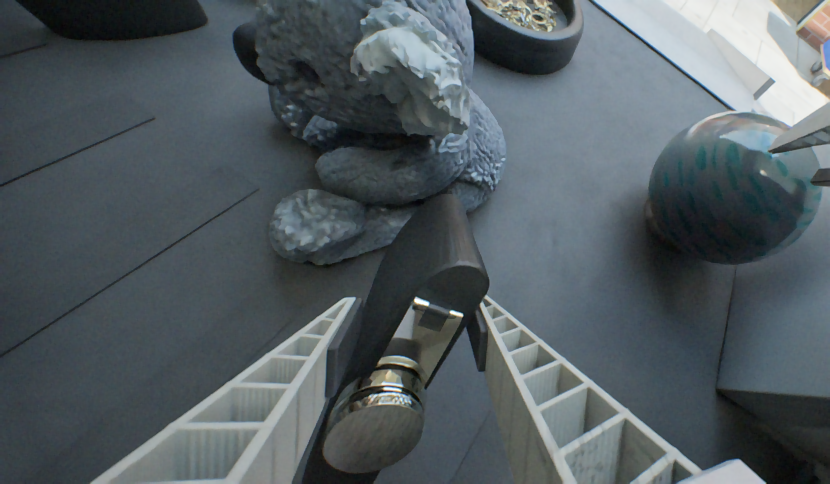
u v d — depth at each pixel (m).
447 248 0.097
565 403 0.056
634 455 0.051
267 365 0.061
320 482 0.092
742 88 0.590
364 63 0.109
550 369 0.066
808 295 0.272
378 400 0.076
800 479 0.267
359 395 0.080
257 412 0.053
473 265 0.089
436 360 0.087
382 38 0.104
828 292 0.258
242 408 0.053
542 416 0.053
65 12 0.215
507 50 0.362
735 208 0.241
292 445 0.052
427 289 0.086
